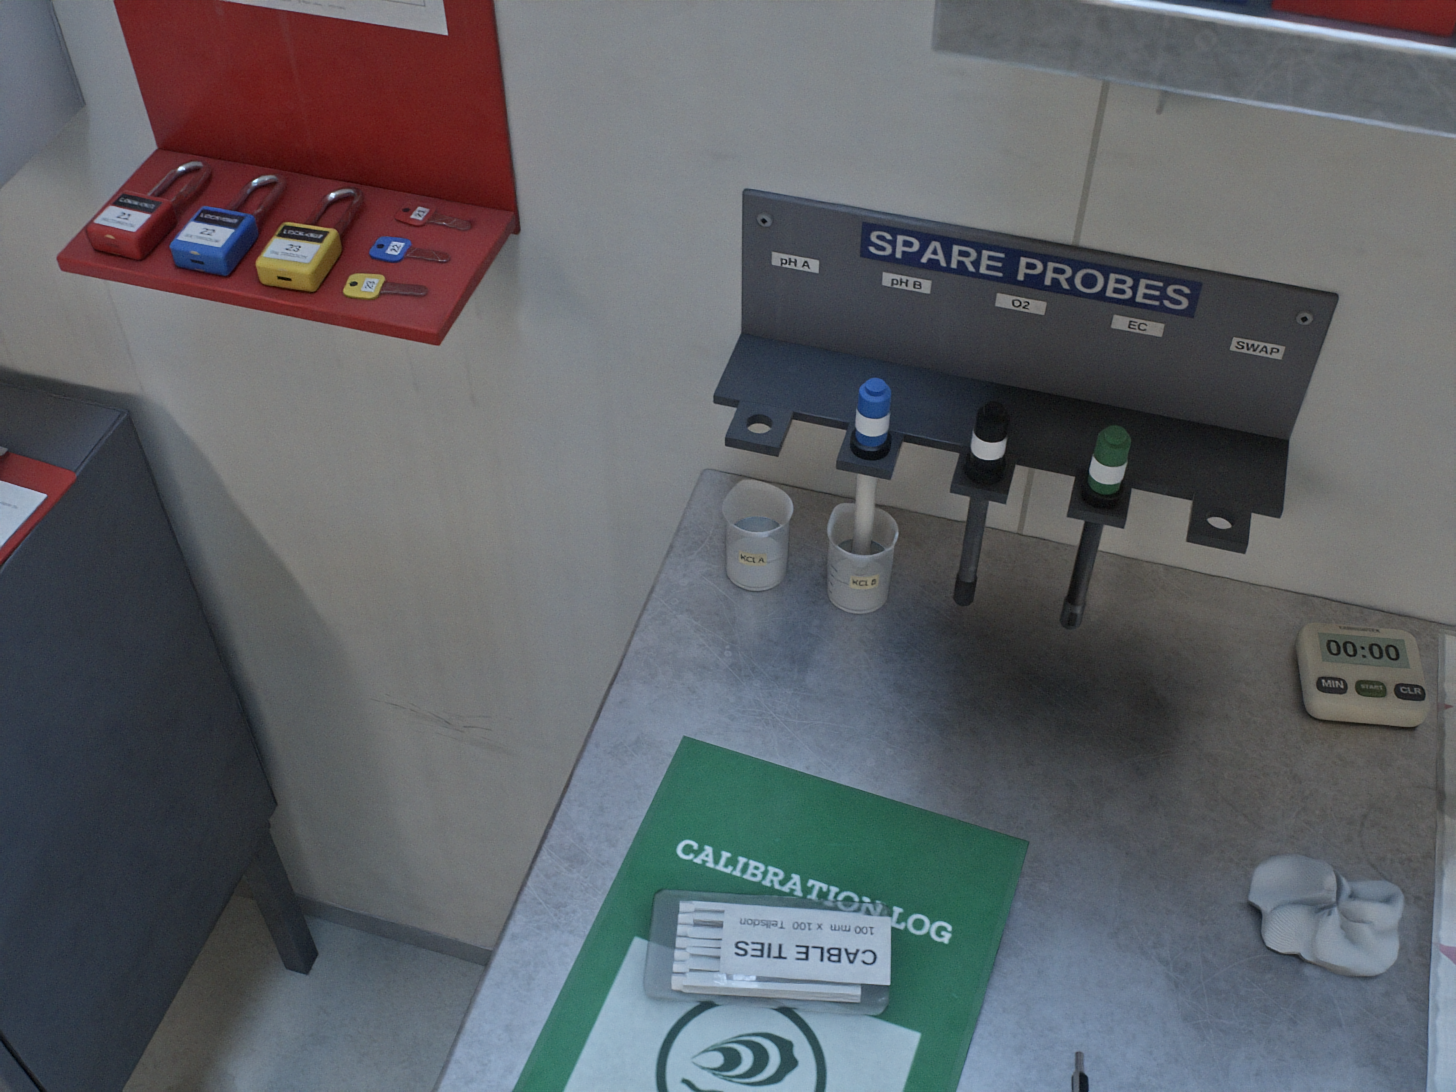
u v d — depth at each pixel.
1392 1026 0.868
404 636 1.428
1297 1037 0.864
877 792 0.970
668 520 1.211
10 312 1.258
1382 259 0.880
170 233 1.011
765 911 0.873
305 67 0.991
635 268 1.041
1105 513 0.939
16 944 1.255
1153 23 0.505
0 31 0.976
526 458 1.207
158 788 1.420
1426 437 0.957
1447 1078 0.847
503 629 1.376
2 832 1.206
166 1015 1.831
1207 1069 0.852
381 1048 1.806
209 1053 1.801
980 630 1.054
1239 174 0.868
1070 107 0.868
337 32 0.964
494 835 1.646
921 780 0.975
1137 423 0.990
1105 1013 0.874
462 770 1.569
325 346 1.181
